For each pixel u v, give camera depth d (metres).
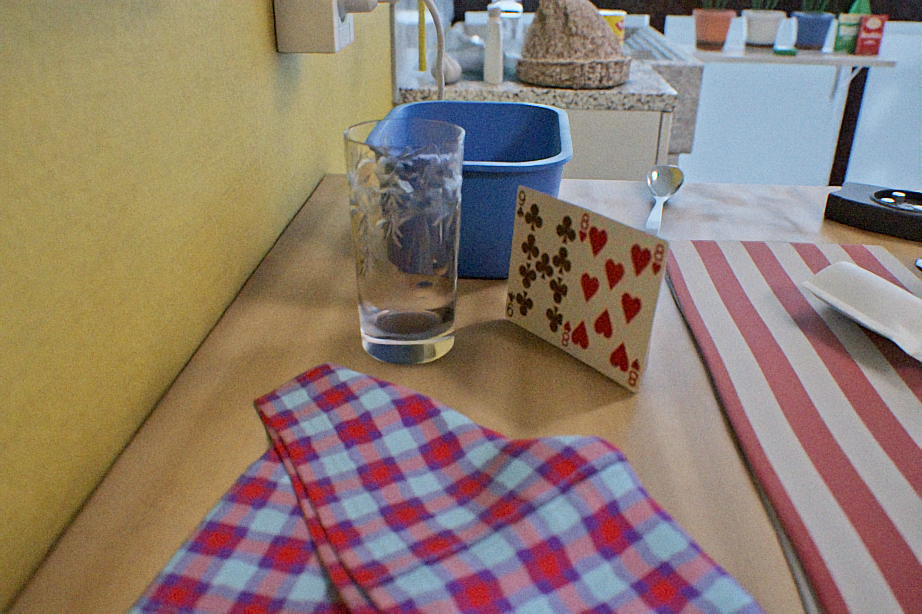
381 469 0.363
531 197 0.475
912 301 0.470
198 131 0.472
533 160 0.705
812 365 0.457
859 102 2.549
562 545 0.303
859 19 2.315
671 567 0.299
